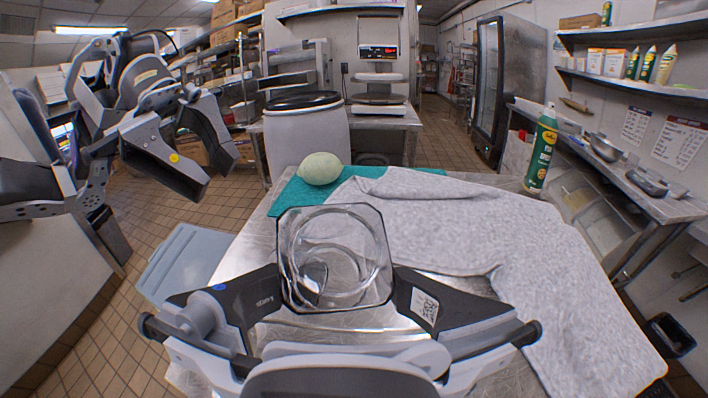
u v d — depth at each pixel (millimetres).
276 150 1053
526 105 1415
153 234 1460
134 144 83
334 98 1037
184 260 628
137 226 1521
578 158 1116
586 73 758
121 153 82
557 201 943
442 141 3173
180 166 113
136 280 950
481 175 537
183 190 127
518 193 457
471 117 3264
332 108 1045
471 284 269
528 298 203
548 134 362
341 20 1653
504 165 1838
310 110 963
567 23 744
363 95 1704
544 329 159
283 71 1766
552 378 98
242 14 1666
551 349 130
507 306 71
